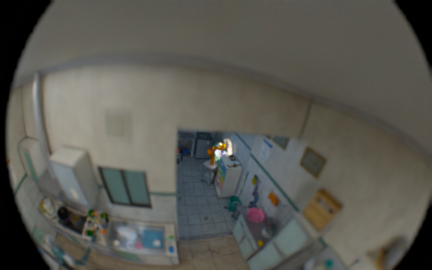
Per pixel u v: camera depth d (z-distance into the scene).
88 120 0.931
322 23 0.151
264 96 1.393
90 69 0.756
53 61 0.319
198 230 2.516
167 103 1.153
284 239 1.270
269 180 2.377
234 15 0.241
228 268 1.752
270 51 0.462
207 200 3.443
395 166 0.466
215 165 3.973
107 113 0.975
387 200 0.463
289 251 1.125
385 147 0.616
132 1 0.147
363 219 0.669
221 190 3.483
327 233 1.047
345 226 0.854
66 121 0.805
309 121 1.650
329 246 0.930
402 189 0.313
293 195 1.776
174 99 1.158
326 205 0.999
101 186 1.238
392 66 0.091
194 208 3.090
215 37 0.434
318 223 1.024
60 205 0.902
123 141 1.151
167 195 1.567
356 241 0.620
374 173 0.706
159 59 0.954
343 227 0.874
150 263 1.408
